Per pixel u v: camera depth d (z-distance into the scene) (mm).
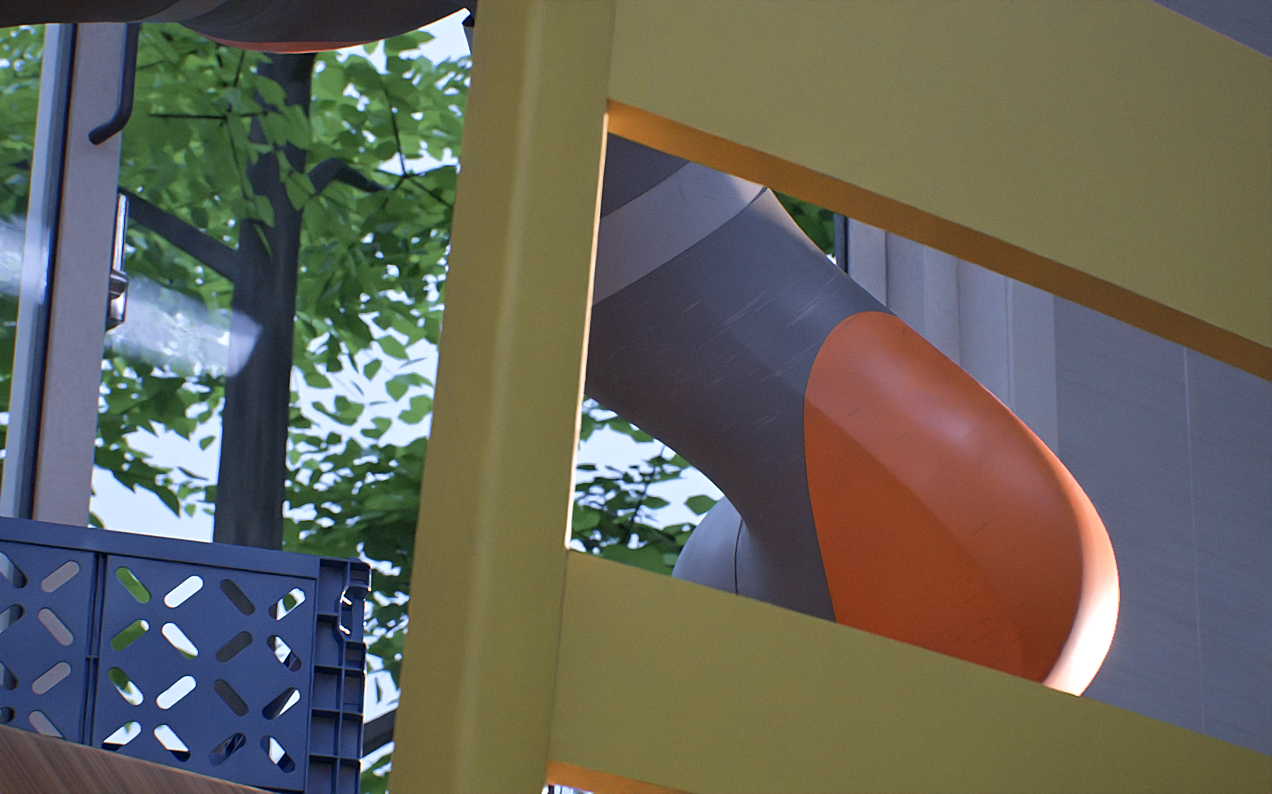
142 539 1364
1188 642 2756
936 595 1675
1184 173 956
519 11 835
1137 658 2712
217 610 1363
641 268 1696
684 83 855
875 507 1677
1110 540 2735
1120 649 2703
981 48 921
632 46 849
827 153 875
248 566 1372
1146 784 899
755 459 1693
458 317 820
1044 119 927
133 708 1338
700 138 857
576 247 823
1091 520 1718
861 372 1697
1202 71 975
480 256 819
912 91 900
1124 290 926
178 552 1366
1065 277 920
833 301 1720
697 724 817
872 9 901
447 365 818
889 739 850
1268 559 2850
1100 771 890
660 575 825
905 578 1676
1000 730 873
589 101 835
